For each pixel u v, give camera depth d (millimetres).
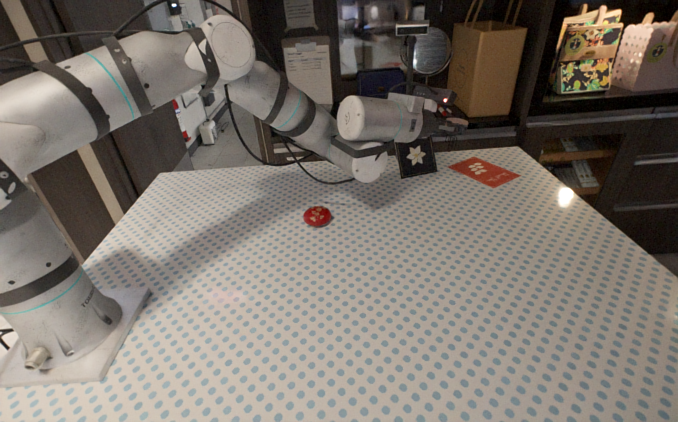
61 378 567
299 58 1666
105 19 2010
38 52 1652
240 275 765
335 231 878
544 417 484
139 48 501
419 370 554
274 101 721
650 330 586
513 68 1368
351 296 693
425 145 1092
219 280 756
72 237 1846
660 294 647
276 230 898
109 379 576
